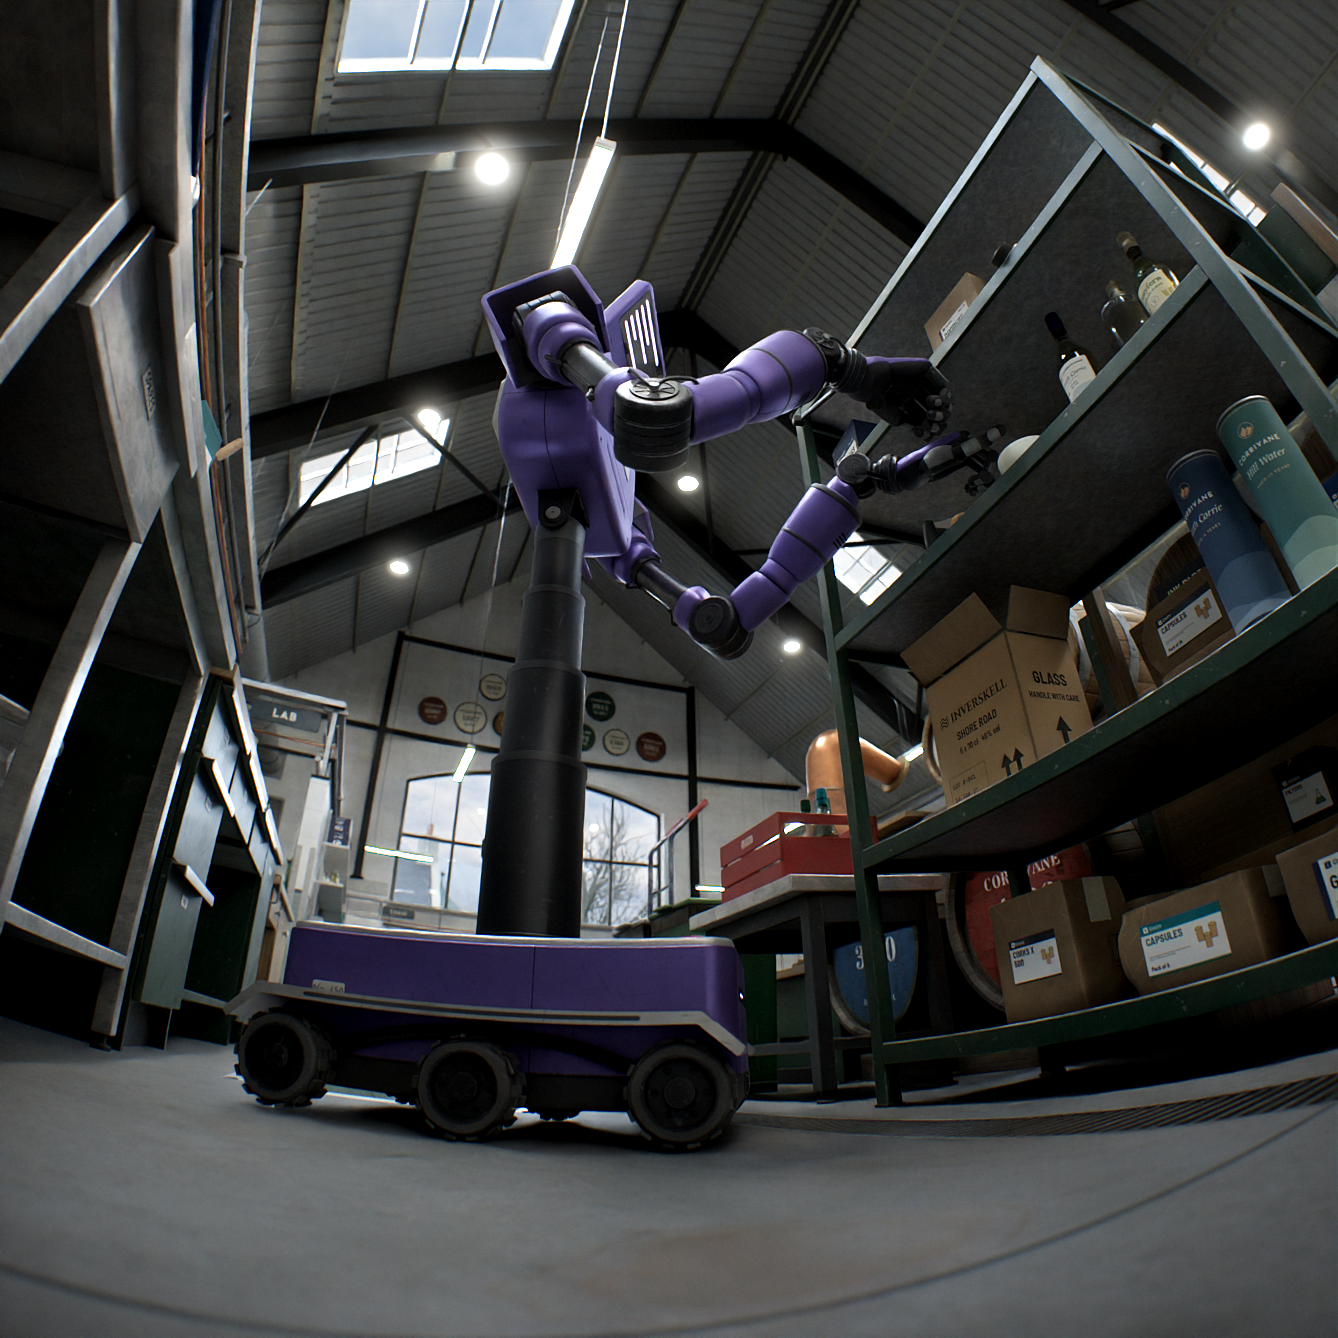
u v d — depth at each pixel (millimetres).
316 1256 241
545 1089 822
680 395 1171
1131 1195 297
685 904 2214
